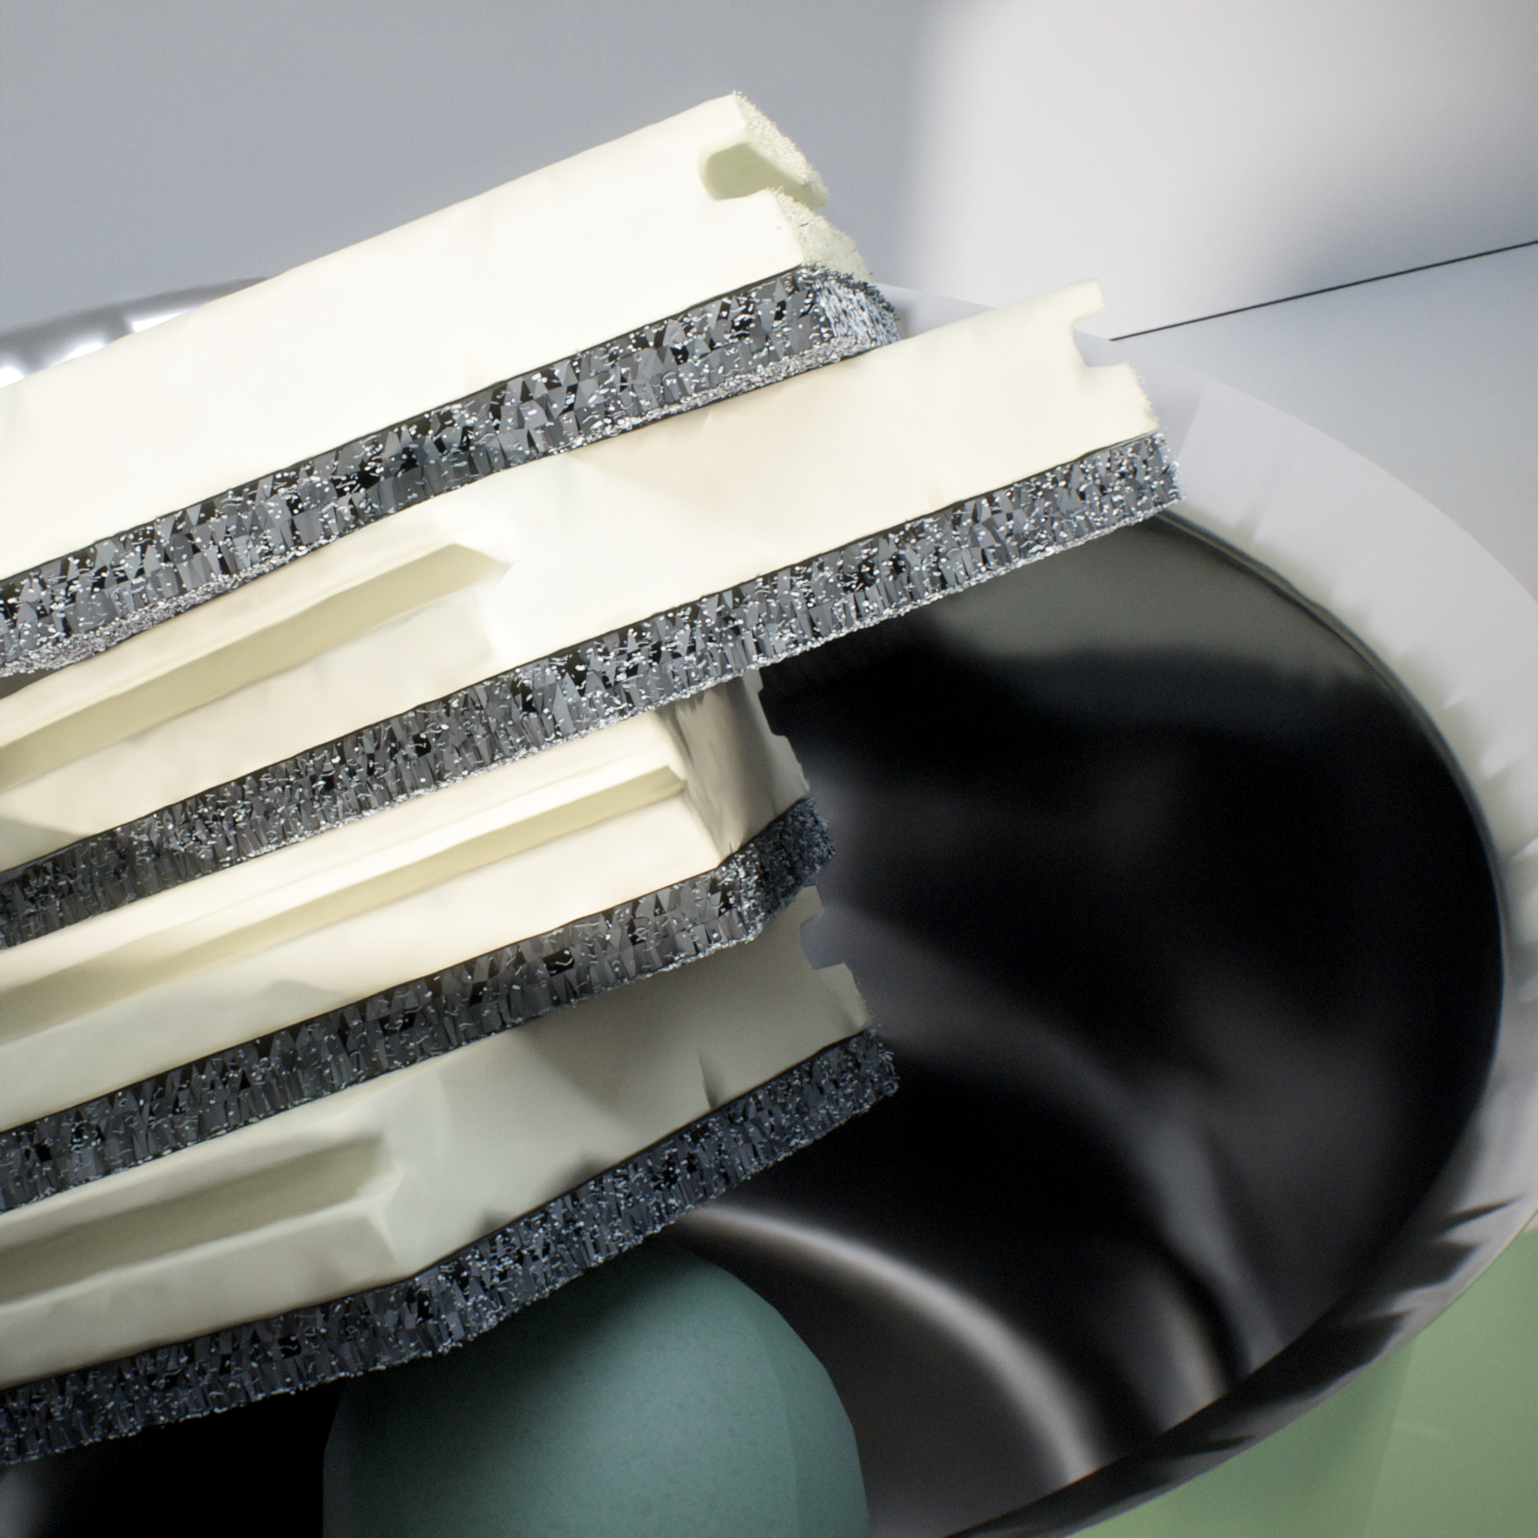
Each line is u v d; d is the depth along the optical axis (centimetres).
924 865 53.8
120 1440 52.4
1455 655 45.2
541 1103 43.2
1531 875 42.2
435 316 40.0
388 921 43.3
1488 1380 52.2
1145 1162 52.5
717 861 42.8
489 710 39.5
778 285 39.5
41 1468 52.0
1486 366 72.9
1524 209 76.0
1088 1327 52.4
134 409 40.5
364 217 67.5
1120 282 73.7
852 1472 45.9
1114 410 43.9
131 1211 42.6
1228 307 74.8
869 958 54.9
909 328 51.1
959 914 53.8
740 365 39.6
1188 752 49.7
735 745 47.6
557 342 39.8
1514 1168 37.9
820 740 53.6
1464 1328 53.0
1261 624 47.8
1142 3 70.4
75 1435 44.0
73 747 46.1
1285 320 74.6
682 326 41.1
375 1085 42.7
